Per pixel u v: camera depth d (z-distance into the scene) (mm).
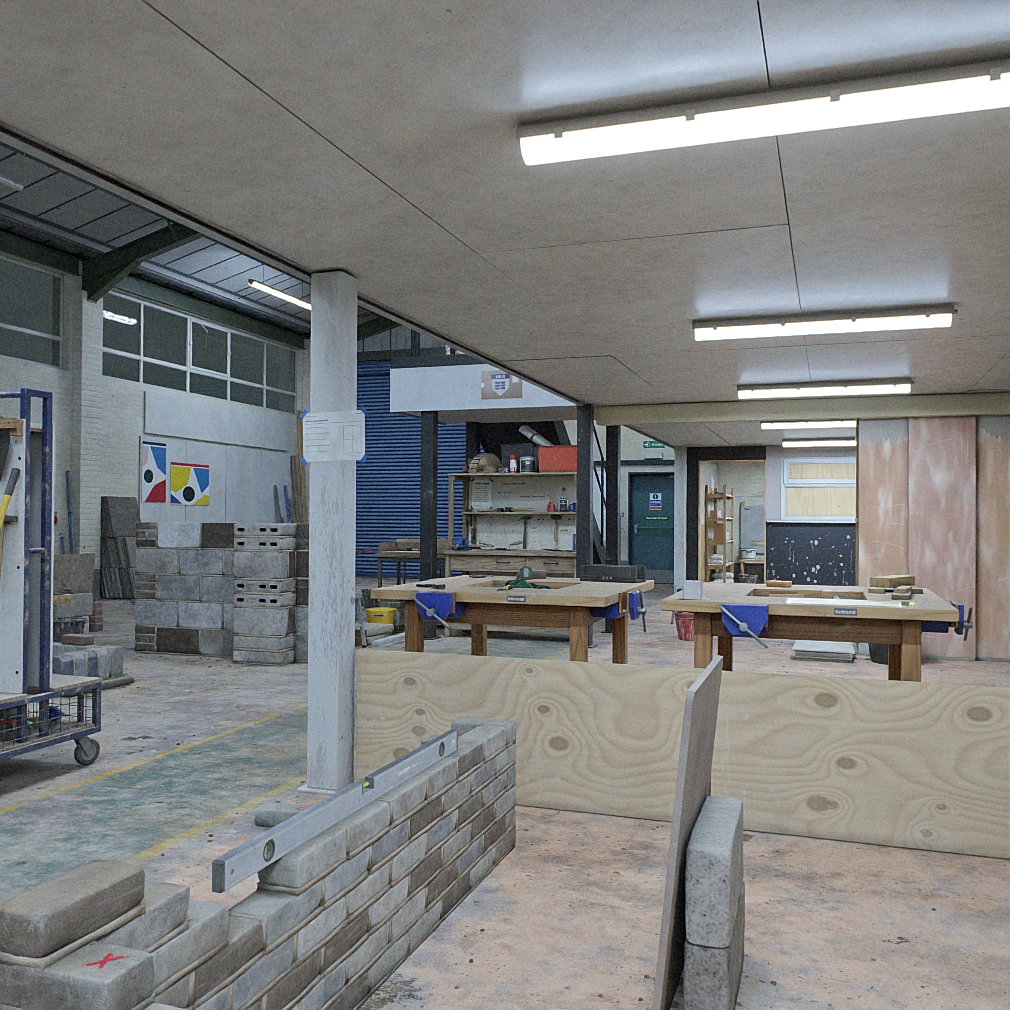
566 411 9171
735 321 4900
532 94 2339
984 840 3256
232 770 4318
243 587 7506
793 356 6039
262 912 1882
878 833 3368
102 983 1296
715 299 4500
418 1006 2240
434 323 5111
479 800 2987
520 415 9549
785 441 12110
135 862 3162
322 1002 2064
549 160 2510
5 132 2597
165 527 7987
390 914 2387
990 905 2849
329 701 3980
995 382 7152
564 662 3754
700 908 2093
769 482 13161
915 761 3331
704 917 2090
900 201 3106
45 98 2376
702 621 3924
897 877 3069
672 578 16846
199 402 15523
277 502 17593
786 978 2388
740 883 2379
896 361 6223
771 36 2056
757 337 5432
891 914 2780
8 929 1351
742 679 3529
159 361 14798
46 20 2002
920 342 5551
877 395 7907
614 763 3683
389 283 4244
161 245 12698
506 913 2771
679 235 3495
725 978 2075
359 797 2310
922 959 2495
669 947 2083
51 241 12614
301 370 18590
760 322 4856
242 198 3115
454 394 8906
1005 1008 2247
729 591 4339
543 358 6198
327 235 3517
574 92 2327
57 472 12719
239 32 2051
